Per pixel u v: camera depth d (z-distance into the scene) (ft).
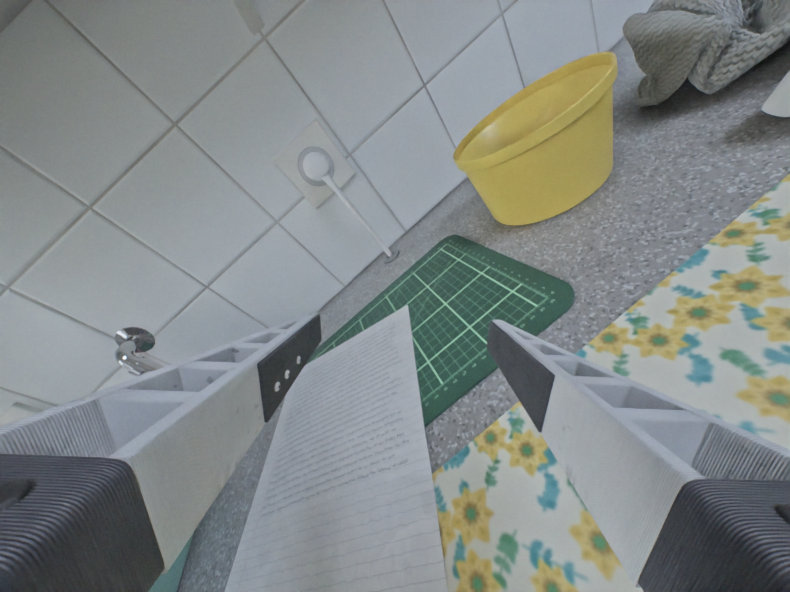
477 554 0.463
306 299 1.555
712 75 0.780
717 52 0.737
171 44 0.971
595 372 0.231
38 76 0.904
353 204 1.415
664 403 0.184
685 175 0.701
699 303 0.503
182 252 1.255
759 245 0.505
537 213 0.901
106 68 0.945
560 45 1.417
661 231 0.641
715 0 0.746
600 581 0.368
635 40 0.852
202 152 1.126
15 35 0.855
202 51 1.003
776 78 0.725
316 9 1.056
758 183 0.579
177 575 0.852
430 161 1.452
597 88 0.666
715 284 0.507
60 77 0.920
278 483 0.867
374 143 1.325
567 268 0.735
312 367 1.204
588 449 0.179
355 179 1.367
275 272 1.433
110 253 1.169
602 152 0.791
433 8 1.175
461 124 1.422
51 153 0.988
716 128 0.737
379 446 0.716
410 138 1.369
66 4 0.862
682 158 0.741
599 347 0.557
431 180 1.498
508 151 0.753
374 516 0.610
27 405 1.313
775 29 0.656
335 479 0.733
